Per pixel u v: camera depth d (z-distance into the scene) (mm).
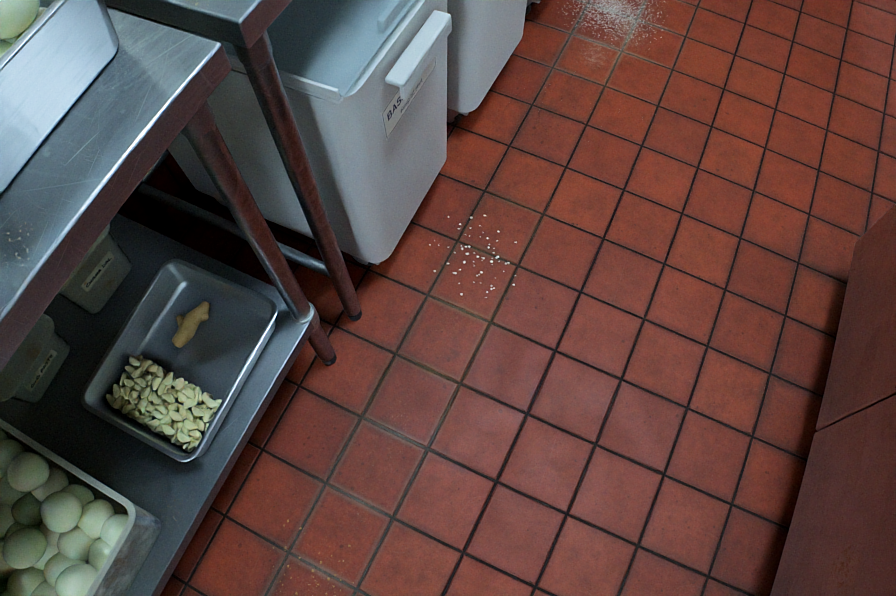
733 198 1576
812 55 1792
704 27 1838
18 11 523
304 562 1244
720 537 1242
